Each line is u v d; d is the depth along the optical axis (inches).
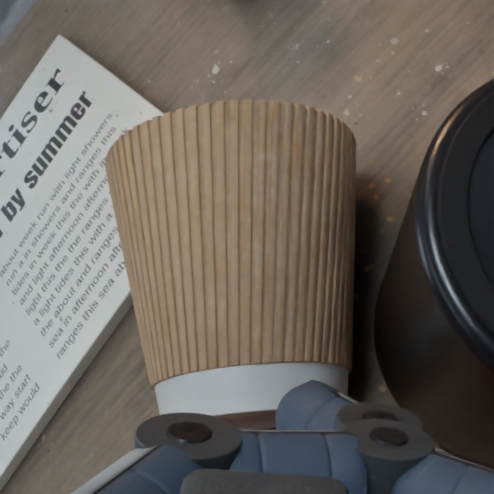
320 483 2.69
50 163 18.91
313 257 11.52
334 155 11.88
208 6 17.26
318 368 11.61
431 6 13.81
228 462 5.13
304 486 2.66
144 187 11.74
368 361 13.35
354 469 5.26
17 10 76.87
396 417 6.81
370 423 5.71
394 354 11.06
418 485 5.20
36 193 19.00
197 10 17.45
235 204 11.21
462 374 8.79
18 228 19.14
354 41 14.70
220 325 11.29
